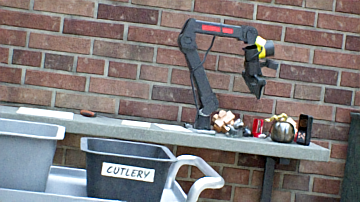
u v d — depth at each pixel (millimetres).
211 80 3931
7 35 3834
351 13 3980
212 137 3610
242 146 3624
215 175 2042
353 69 3996
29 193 1923
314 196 4006
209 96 3700
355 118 3956
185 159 2374
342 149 4005
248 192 3975
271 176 3949
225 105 3943
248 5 3930
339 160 4011
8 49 3841
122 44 3885
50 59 3858
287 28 3953
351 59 3988
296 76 3967
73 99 3877
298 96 3973
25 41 3845
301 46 3967
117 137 3573
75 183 2276
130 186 2023
